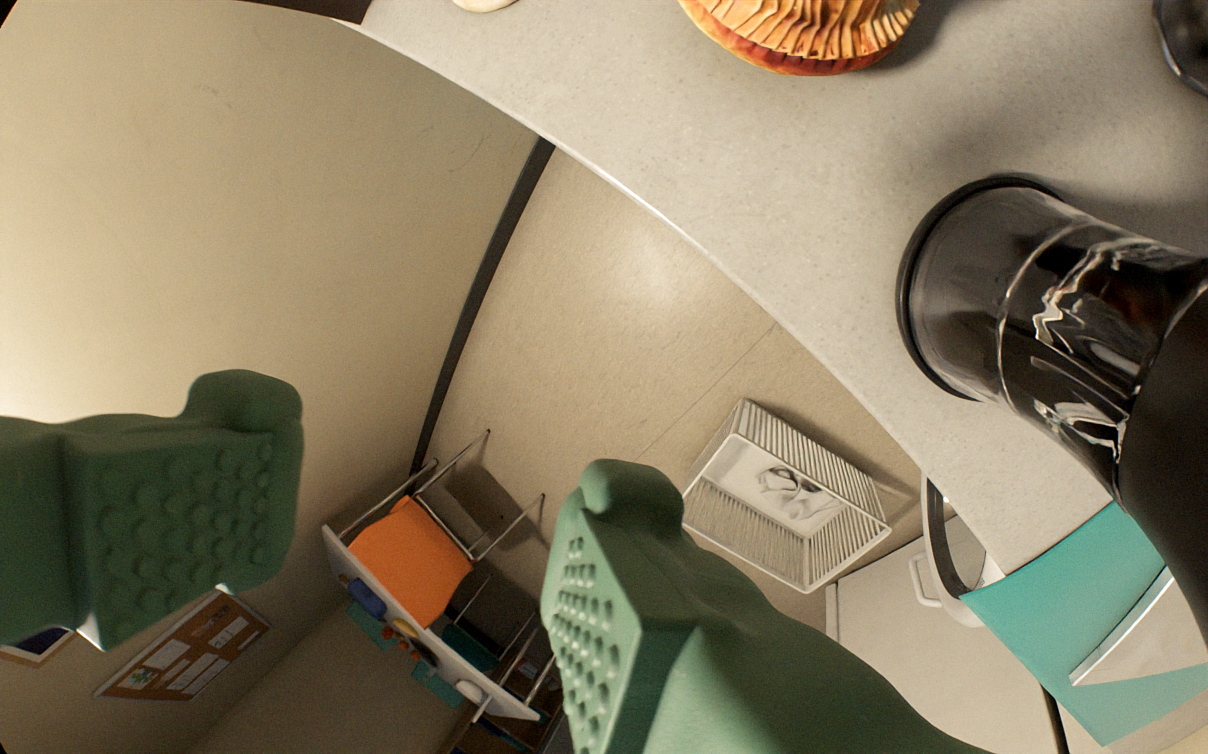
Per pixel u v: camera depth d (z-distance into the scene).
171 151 0.259
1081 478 0.107
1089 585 0.113
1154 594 0.081
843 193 0.119
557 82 0.142
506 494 1.833
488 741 2.383
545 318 1.291
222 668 1.119
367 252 0.732
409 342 1.145
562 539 0.054
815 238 0.131
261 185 0.418
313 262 0.617
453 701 1.932
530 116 0.153
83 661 0.320
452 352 1.457
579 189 1.048
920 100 0.092
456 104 0.631
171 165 0.270
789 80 0.109
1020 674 0.439
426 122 0.609
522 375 1.445
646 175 0.147
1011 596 0.141
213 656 0.995
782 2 0.068
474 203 0.930
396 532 1.164
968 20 0.069
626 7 0.117
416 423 1.639
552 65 0.139
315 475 1.121
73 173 0.151
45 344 0.194
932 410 0.135
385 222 0.717
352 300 0.791
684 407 1.214
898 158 0.105
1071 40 0.051
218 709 1.292
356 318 0.846
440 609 1.123
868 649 0.865
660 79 0.127
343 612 2.491
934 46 0.081
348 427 1.139
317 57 0.348
